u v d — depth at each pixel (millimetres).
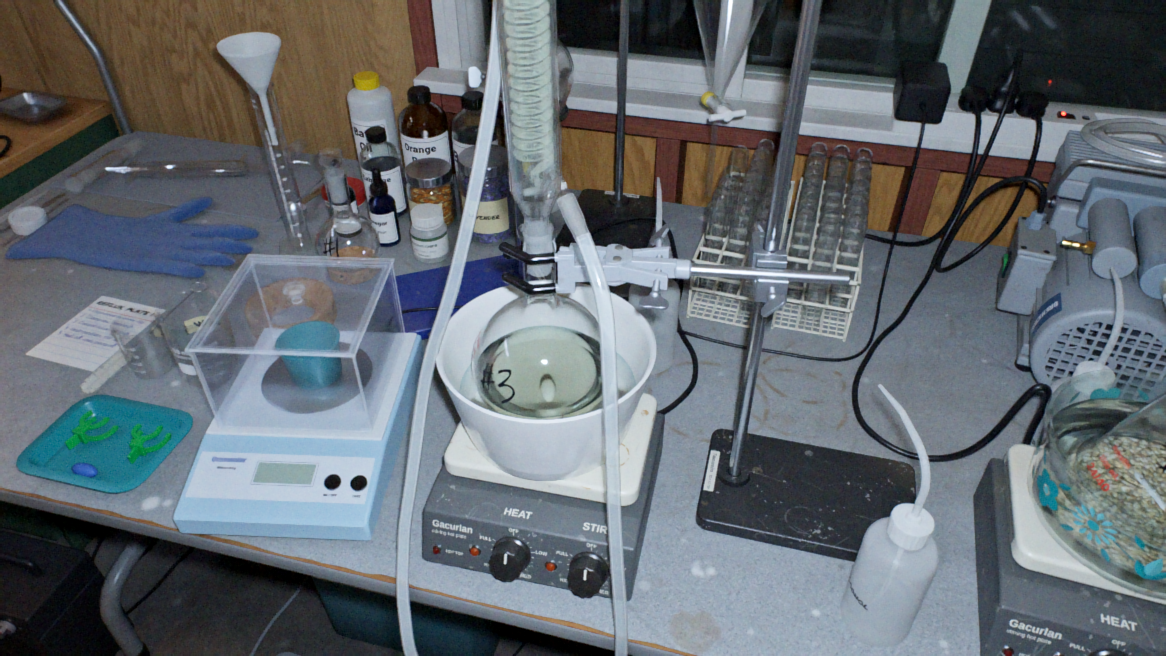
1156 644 653
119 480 865
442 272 1127
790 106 590
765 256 661
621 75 1142
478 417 680
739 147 1376
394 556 793
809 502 818
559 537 733
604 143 1437
